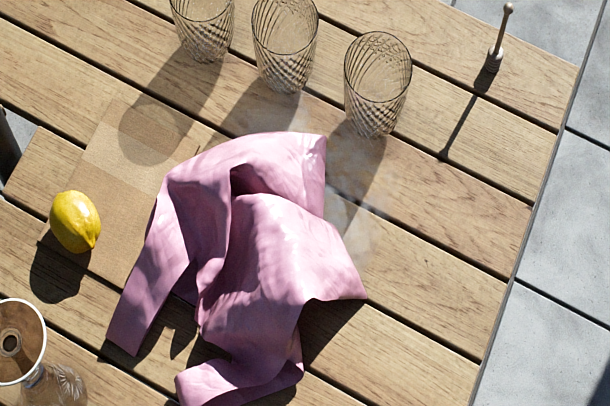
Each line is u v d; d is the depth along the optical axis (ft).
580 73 6.840
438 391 3.504
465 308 3.619
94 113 3.911
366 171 3.823
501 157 3.850
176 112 3.915
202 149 3.855
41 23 4.065
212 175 3.457
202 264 3.546
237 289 3.457
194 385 3.398
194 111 3.916
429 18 4.086
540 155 3.855
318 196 3.716
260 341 3.377
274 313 3.288
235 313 3.383
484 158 3.848
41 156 3.839
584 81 6.794
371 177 3.814
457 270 3.674
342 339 3.573
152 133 3.864
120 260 3.666
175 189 3.525
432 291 3.643
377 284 3.652
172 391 3.497
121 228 3.713
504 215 3.758
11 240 3.707
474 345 3.567
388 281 3.656
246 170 3.509
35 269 3.665
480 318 3.605
